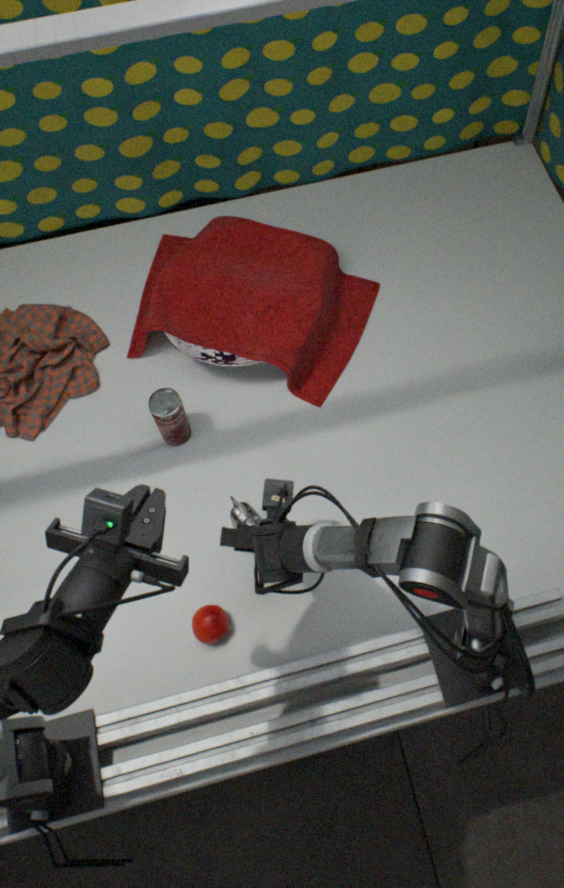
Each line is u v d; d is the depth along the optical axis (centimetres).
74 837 183.2
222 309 156.0
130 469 147.4
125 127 155.3
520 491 144.1
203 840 182.4
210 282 156.6
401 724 125.9
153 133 159.6
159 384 155.9
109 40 73.3
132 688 129.1
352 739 125.0
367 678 129.2
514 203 176.1
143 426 151.6
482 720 193.5
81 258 171.0
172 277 157.5
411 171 181.1
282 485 124.4
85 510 82.5
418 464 146.9
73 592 80.3
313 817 184.2
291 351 148.6
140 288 166.9
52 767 109.7
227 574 137.8
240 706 124.4
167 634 133.1
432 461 147.1
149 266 169.6
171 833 183.2
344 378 155.8
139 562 86.4
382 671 129.7
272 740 121.4
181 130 161.6
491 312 162.5
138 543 86.9
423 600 135.1
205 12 73.6
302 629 133.1
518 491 144.1
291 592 112.2
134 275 168.6
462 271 167.6
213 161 169.1
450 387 154.5
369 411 152.3
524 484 144.7
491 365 156.6
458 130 179.5
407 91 166.2
